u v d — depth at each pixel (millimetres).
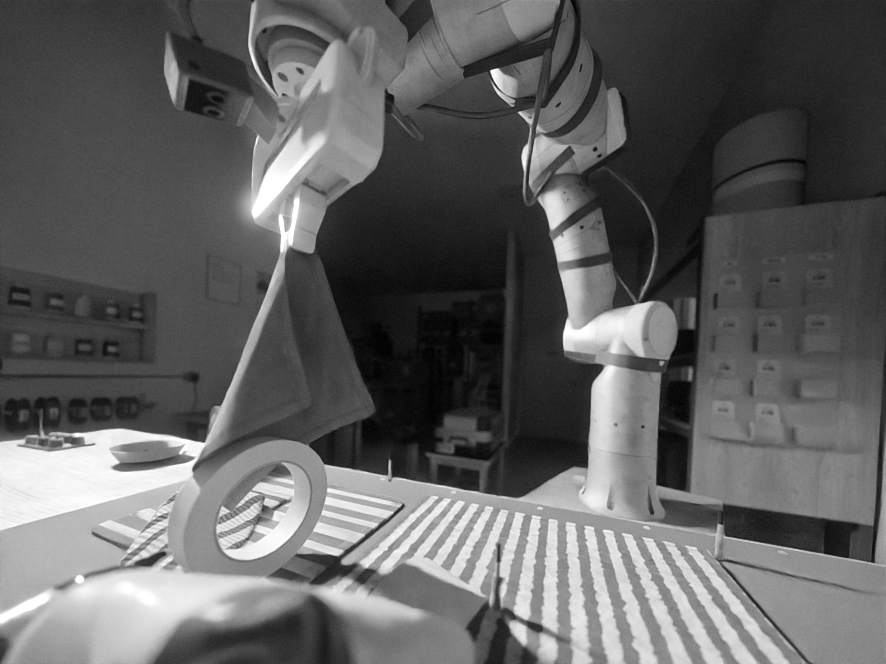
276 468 529
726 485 1195
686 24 1842
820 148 1375
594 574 267
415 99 349
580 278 626
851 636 216
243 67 208
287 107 232
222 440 208
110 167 1636
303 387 207
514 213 4047
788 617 231
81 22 1519
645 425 571
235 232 2264
